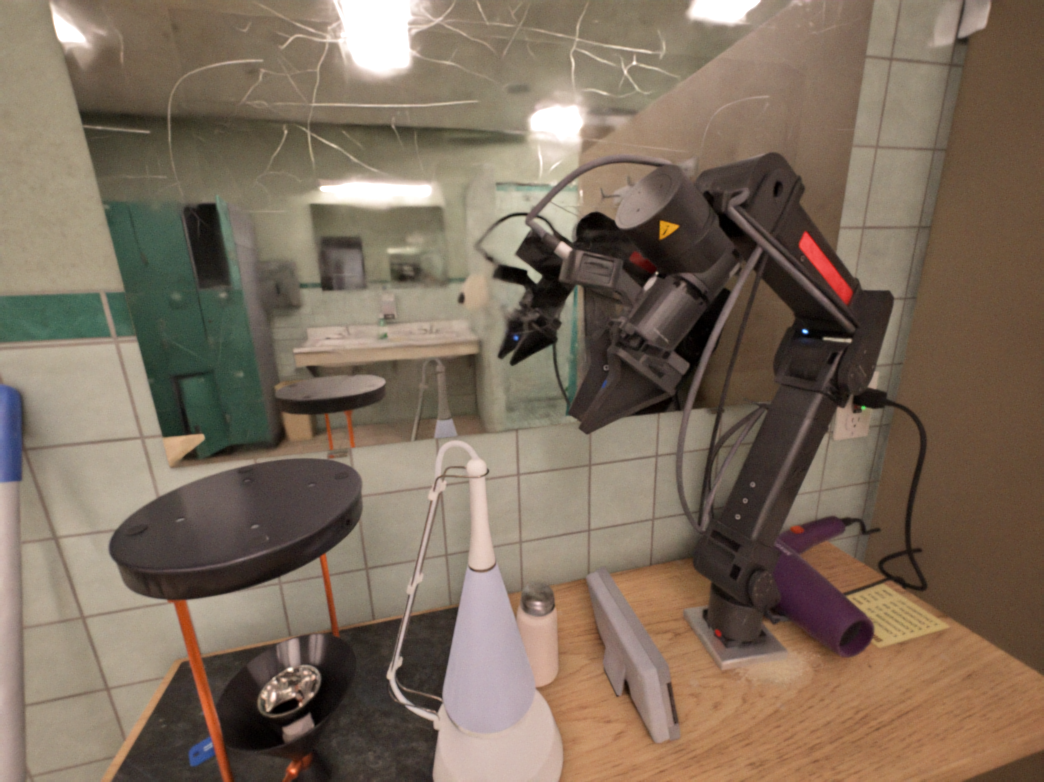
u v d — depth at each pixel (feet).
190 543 0.926
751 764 1.363
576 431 2.011
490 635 1.210
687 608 1.942
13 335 1.428
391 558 1.945
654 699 1.374
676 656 1.753
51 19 1.274
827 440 2.394
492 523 2.024
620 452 2.095
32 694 1.721
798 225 1.322
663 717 1.403
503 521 2.035
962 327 2.059
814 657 1.728
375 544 1.911
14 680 1.337
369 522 1.879
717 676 1.661
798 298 1.540
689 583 2.159
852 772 1.332
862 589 2.064
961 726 1.454
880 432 2.475
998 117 1.871
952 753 1.375
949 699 1.545
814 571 1.841
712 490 1.753
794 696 1.574
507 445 1.945
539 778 1.263
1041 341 1.804
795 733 1.449
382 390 1.733
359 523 1.870
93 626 1.713
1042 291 1.788
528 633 1.586
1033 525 1.879
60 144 1.346
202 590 0.865
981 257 1.968
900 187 2.106
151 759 1.427
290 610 1.892
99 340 1.489
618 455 2.097
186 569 0.845
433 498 1.185
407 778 1.349
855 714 1.504
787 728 1.465
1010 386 1.911
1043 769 1.919
